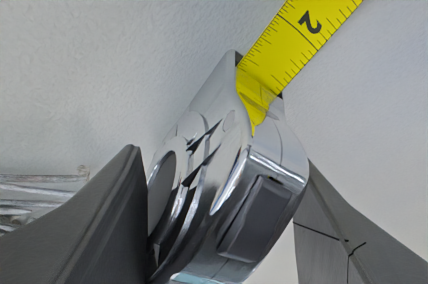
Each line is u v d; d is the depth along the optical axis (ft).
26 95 0.307
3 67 0.291
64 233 0.172
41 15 0.262
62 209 0.187
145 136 0.352
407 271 0.187
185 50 0.282
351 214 0.228
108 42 0.273
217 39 0.278
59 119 0.326
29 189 0.360
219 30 0.272
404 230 0.561
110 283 0.201
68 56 0.281
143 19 0.261
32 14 0.262
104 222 0.193
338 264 0.210
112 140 0.352
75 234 0.172
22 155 0.359
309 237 0.266
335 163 0.419
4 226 0.386
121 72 0.293
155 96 0.315
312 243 0.260
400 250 0.202
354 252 0.195
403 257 0.197
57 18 0.262
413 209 0.520
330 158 0.411
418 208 0.518
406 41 0.298
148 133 0.349
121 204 0.220
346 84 0.327
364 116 0.363
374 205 0.506
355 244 0.201
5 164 0.369
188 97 0.319
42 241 0.165
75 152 0.360
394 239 0.211
